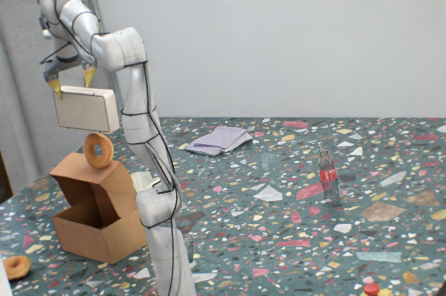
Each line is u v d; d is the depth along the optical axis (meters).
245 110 4.410
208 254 3.448
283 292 3.153
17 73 5.118
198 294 3.238
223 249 3.458
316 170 3.843
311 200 3.642
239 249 3.437
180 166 4.111
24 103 5.172
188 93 4.503
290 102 4.302
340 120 4.202
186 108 4.537
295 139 4.124
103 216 3.756
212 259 3.413
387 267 3.163
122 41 2.927
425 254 3.186
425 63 3.982
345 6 4.036
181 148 4.266
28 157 5.235
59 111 3.483
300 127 4.218
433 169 3.669
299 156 3.978
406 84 4.049
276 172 3.894
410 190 3.566
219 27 4.313
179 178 4.014
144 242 3.588
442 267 3.103
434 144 3.843
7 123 5.166
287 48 4.213
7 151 5.239
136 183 3.835
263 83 4.323
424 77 4.006
